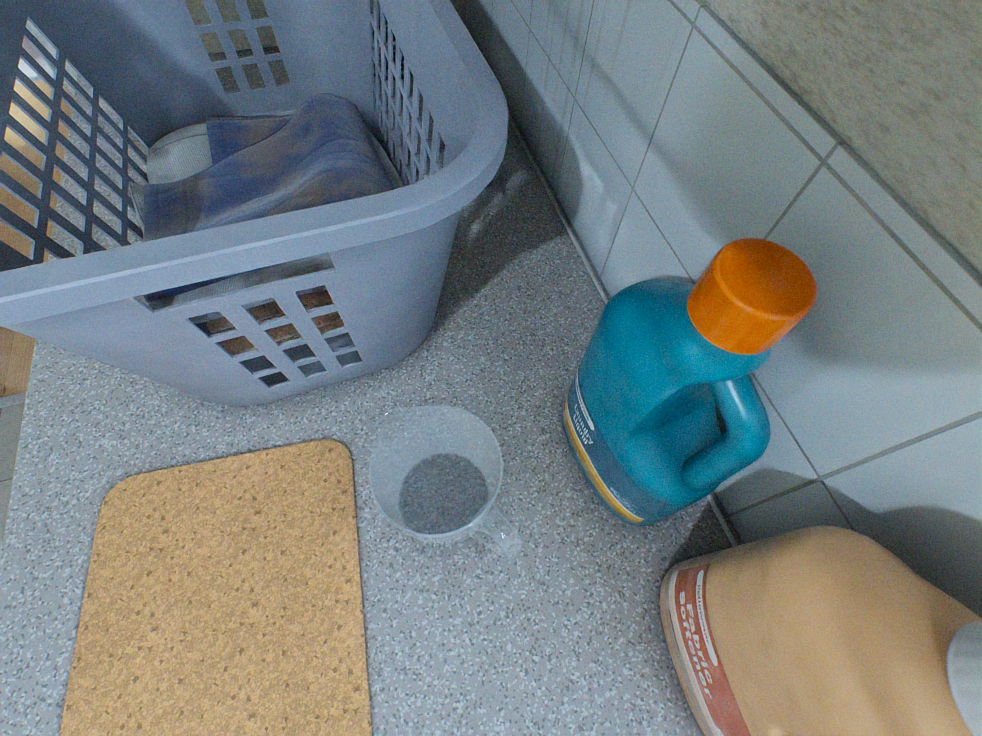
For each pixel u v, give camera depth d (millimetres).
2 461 1305
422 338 514
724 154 344
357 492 445
